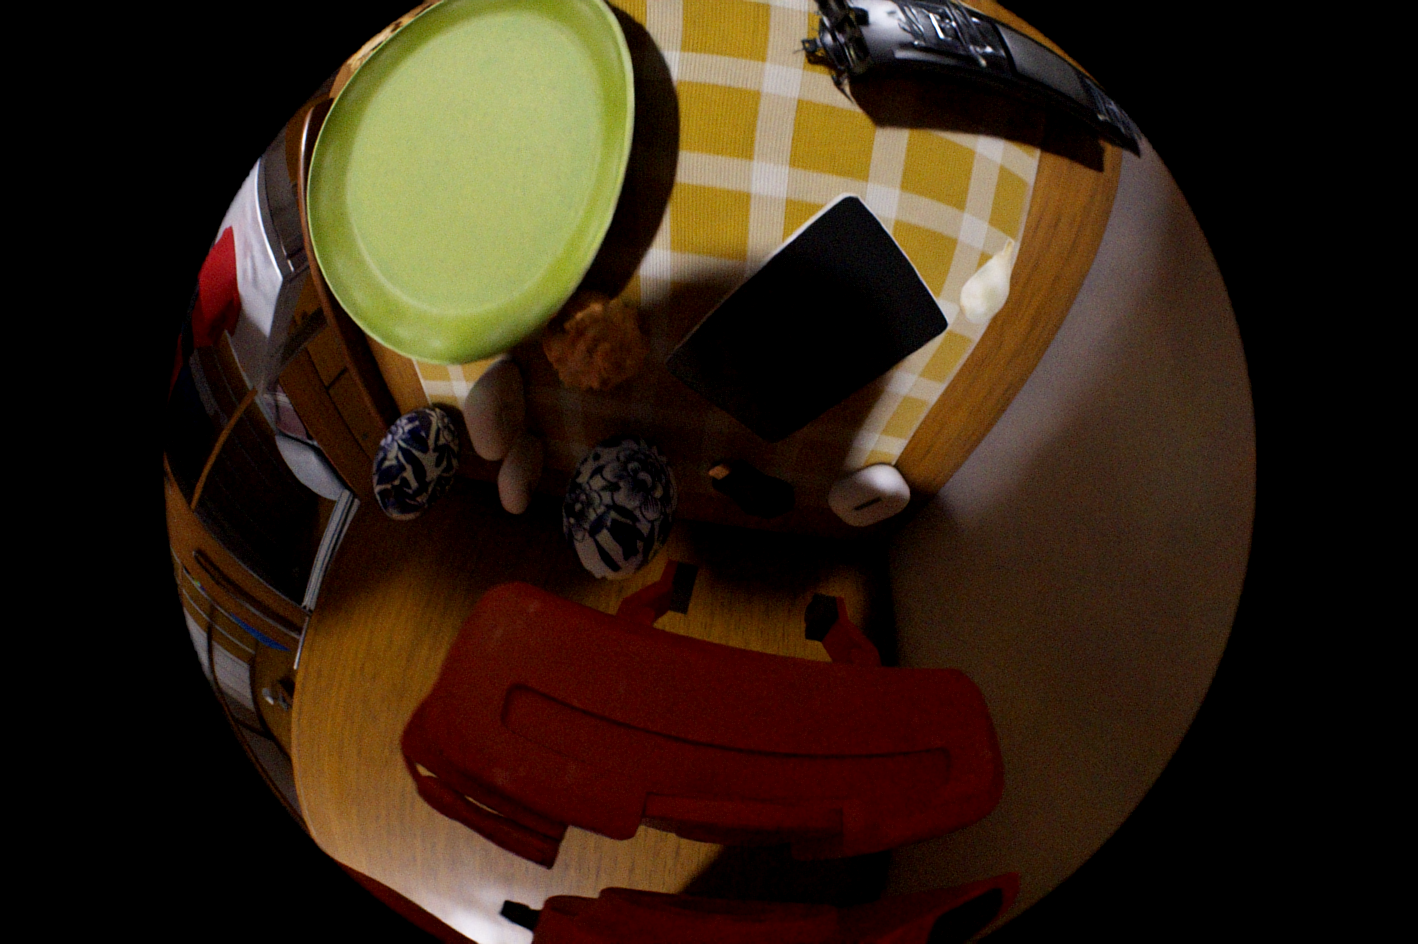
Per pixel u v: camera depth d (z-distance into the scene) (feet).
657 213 0.383
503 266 0.419
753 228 0.391
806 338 0.486
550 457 0.799
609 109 0.241
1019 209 0.262
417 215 0.323
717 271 0.446
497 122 0.238
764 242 0.405
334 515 2.851
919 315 0.423
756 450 0.720
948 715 0.281
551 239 0.391
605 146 0.283
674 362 0.543
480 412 0.496
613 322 0.465
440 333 0.475
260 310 0.352
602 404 0.659
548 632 0.316
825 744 0.258
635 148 0.308
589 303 0.449
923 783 0.210
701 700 0.291
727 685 0.311
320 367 2.298
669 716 0.269
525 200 0.341
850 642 0.427
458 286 0.438
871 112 0.234
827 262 0.392
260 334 0.426
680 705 0.282
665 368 0.553
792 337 0.488
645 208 0.377
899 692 0.316
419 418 0.589
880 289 0.406
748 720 0.277
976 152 0.226
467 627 0.285
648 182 0.347
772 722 0.278
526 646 0.293
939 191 0.293
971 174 0.256
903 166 0.282
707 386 0.574
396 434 0.542
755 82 0.228
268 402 1.958
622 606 0.405
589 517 0.532
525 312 0.447
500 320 0.467
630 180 0.345
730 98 0.250
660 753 0.238
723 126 0.282
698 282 0.461
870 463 0.713
